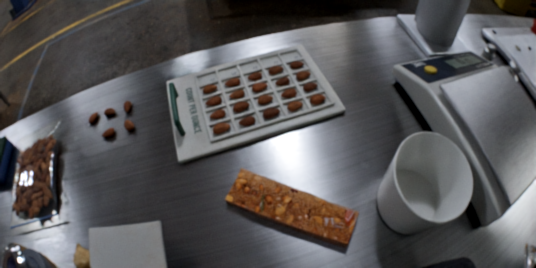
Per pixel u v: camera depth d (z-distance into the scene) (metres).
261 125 0.344
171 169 0.327
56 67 1.963
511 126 0.256
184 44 1.912
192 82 0.398
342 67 0.414
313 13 2.069
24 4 3.285
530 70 0.390
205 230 0.283
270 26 1.976
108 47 2.010
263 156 0.333
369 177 0.309
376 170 0.313
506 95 0.287
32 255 0.186
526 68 0.393
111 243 0.218
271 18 2.040
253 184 0.298
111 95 0.407
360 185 0.304
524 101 0.280
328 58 0.426
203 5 2.234
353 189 0.302
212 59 0.437
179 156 0.328
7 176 0.319
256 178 0.303
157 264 0.208
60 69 1.933
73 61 1.970
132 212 0.294
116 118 0.378
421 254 0.247
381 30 0.472
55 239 0.265
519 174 0.216
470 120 0.266
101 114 0.385
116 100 0.400
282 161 0.328
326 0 2.197
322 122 0.357
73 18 2.521
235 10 2.140
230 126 0.350
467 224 0.257
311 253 0.264
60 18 2.626
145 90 0.407
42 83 1.859
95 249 0.212
